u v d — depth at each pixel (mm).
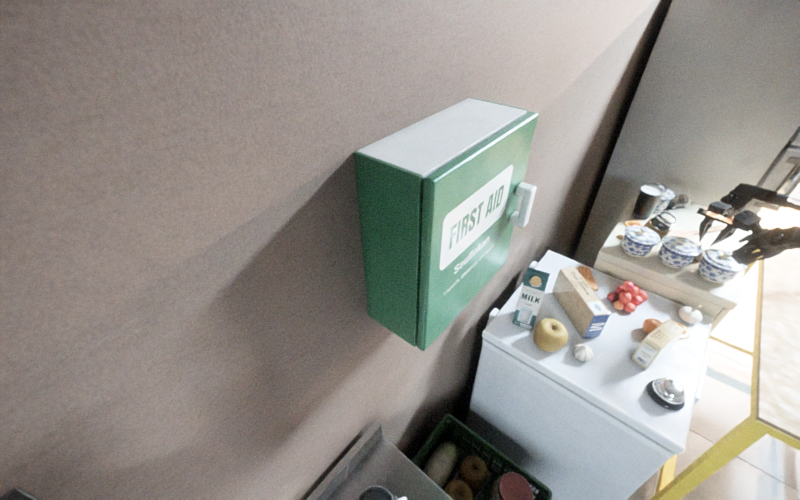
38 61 252
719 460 1191
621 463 1099
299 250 514
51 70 258
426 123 599
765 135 1588
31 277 296
